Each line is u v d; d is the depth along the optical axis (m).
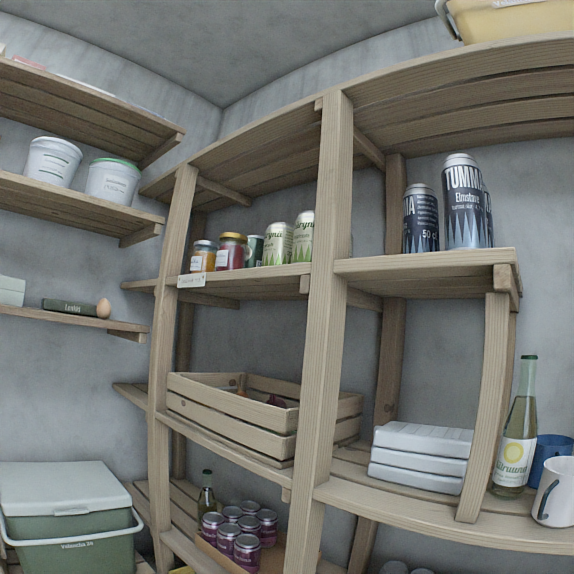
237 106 1.318
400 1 0.703
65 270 0.893
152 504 0.743
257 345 0.990
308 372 0.482
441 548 0.530
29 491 0.539
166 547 0.727
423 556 0.549
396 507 0.377
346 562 0.664
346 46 0.952
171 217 0.848
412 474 0.443
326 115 0.541
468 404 0.584
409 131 0.636
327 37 0.917
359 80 0.509
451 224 0.429
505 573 0.415
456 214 0.422
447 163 0.441
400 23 0.797
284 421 0.520
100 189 0.789
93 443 0.919
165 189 1.050
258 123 0.675
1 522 0.431
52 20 0.666
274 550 0.729
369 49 0.885
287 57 1.038
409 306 0.708
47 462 0.730
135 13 0.753
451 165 0.434
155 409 0.774
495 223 0.602
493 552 0.453
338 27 0.862
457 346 0.623
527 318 0.535
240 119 1.276
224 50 0.999
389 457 0.473
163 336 0.808
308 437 0.462
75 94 0.645
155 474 0.748
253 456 0.551
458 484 0.393
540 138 0.531
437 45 0.723
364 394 0.742
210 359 1.130
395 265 0.424
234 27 0.880
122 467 0.990
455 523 0.314
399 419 0.675
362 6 0.753
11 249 0.743
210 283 0.717
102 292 0.998
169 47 0.956
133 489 0.947
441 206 0.688
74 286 0.918
